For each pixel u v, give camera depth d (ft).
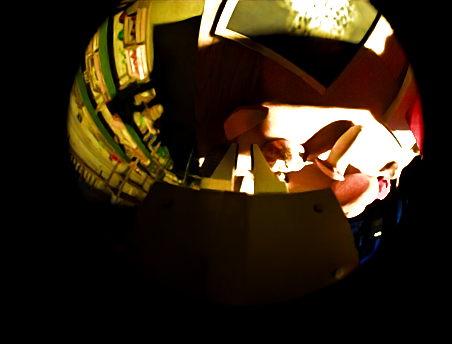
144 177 7.278
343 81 0.353
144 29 1.899
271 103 0.534
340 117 0.465
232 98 0.572
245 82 0.495
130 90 4.139
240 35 0.336
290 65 0.369
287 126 0.602
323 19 0.219
